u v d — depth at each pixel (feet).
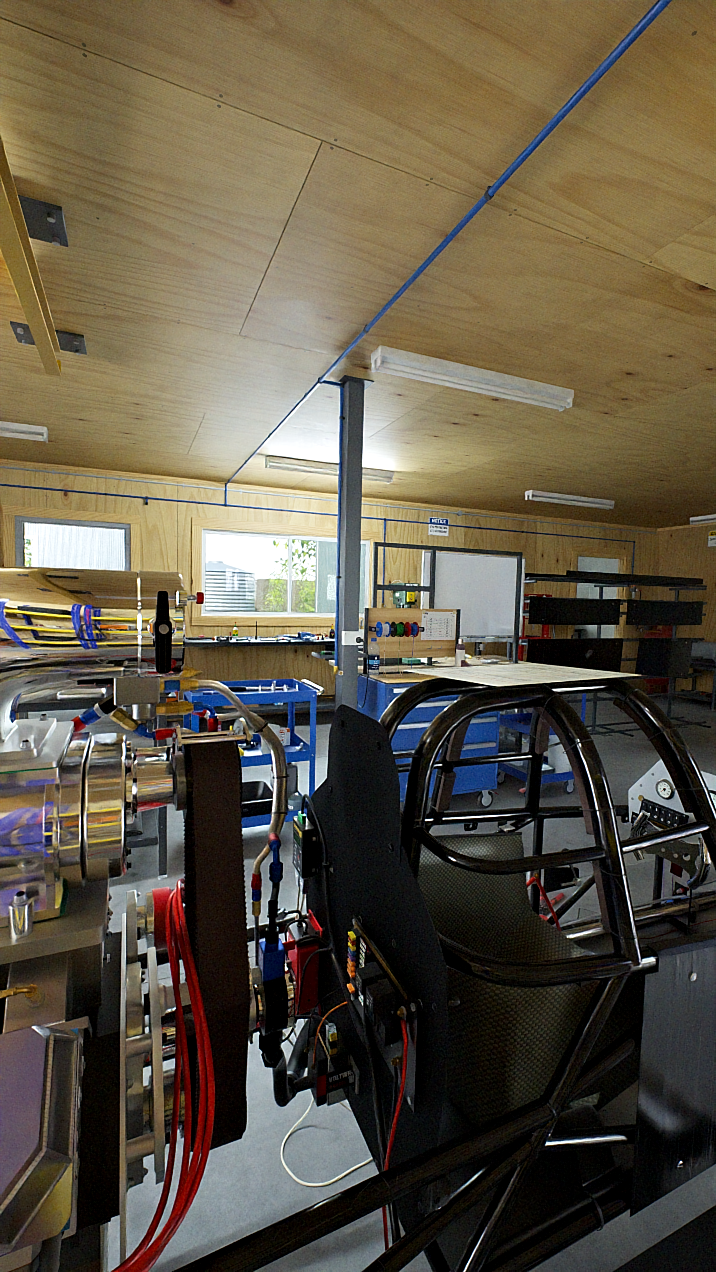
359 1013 3.264
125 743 2.868
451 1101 3.361
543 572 25.374
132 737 17.010
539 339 8.264
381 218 5.724
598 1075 2.851
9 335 8.555
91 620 2.148
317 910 4.095
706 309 7.318
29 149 4.941
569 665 17.365
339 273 6.710
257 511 19.856
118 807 2.381
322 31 3.849
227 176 5.202
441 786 4.584
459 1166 2.504
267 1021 3.070
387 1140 3.001
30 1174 1.712
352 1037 3.465
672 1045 3.037
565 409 11.211
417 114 4.488
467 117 4.505
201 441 14.197
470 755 11.389
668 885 8.787
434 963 2.526
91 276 6.903
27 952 2.150
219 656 19.700
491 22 3.762
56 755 2.392
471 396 10.626
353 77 4.183
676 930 5.727
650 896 8.440
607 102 4.339
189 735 3.288
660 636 26.490
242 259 6.479
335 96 4.345
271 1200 4.060
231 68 4.135
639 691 3.702
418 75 4.154
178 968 2.857
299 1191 4.126
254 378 10.008
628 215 5.591
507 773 14.342
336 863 3.713
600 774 3.082
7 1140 1.704
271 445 14.412
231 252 6.352
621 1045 2.940
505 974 2.682
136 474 18.101
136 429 13.297
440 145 4.788
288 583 20.715
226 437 13.783
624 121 4.506
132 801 2.800
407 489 19.709
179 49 4.001
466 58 4.015
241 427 12.936
